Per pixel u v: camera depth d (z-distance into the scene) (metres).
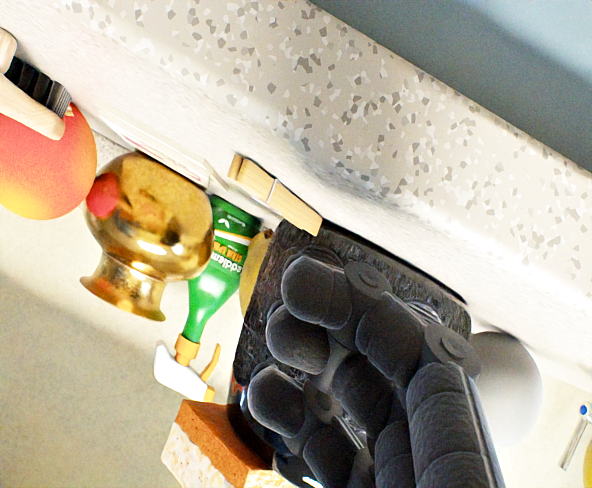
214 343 0.784
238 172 0.230
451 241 0.170
